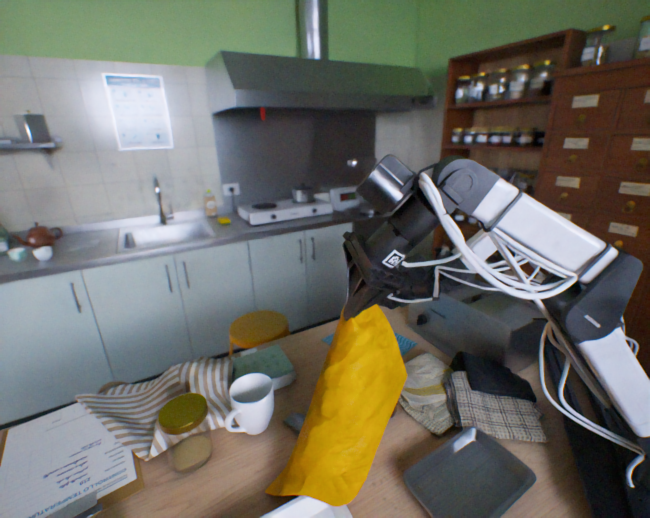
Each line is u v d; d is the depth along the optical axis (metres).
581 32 1.729
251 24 2.285
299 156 2.729
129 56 2.015
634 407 0.482
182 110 2.232
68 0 1.820
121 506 0.574
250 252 2.091
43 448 0.681
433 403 0.743
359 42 2.703
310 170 2.813
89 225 2.147
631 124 1.447
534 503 0.560
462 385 0.764
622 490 0.541
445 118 2.460
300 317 2.431
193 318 2.034
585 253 0.419
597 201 1.610
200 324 2.067
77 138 2.007
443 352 0.944
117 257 1.718
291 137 2.649
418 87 2.388
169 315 1.956
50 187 2.012
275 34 2.378
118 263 1.746
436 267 0.813
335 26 2.571
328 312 2.548
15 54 1.781
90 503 0.564
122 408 0.771
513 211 0.420
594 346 0.454
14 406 1.704
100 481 0.613
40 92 1.871
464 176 0.403
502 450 0.628
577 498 0.565
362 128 2.942
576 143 1.640
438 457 0.627
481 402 0.734
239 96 1.774
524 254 0.425
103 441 0.693
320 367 0.897
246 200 2.618
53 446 0.685
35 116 1.777
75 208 2.101
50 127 1.934
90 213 2.147
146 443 0.675
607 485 0.549
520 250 0.420
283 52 2.439
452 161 0.408
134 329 1.882
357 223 2.676
